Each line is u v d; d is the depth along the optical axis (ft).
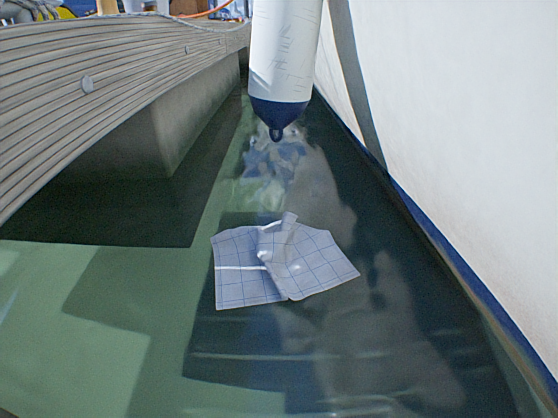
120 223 3.519
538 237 0.663
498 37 0.574
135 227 3.547
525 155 0.632
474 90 0.758
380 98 1.578
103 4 2.877
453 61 0.807
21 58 0.642
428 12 0.827
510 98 0.618
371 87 1.652
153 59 1.624
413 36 0.985
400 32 1.067
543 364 0.764
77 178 3.125
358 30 1.497
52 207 3.412
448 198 1.215
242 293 1.740
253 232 2.050
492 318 1.236
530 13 0.438
